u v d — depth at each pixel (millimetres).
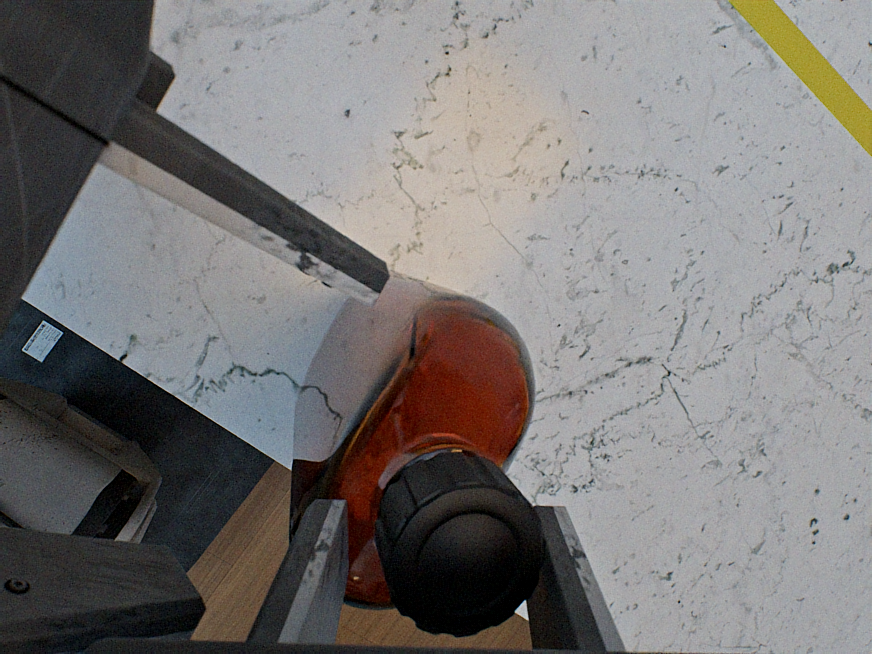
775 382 378
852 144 365
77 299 289
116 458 581
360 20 297
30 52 55
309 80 297
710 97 341
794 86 351
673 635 390
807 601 409
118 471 505
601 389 354
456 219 321
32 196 59
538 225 331
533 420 347
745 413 377
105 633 103
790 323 374
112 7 61
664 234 348
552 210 332
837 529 405
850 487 402
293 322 312
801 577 405
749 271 363
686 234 351
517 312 336
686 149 343
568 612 104
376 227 313
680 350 361
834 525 404
